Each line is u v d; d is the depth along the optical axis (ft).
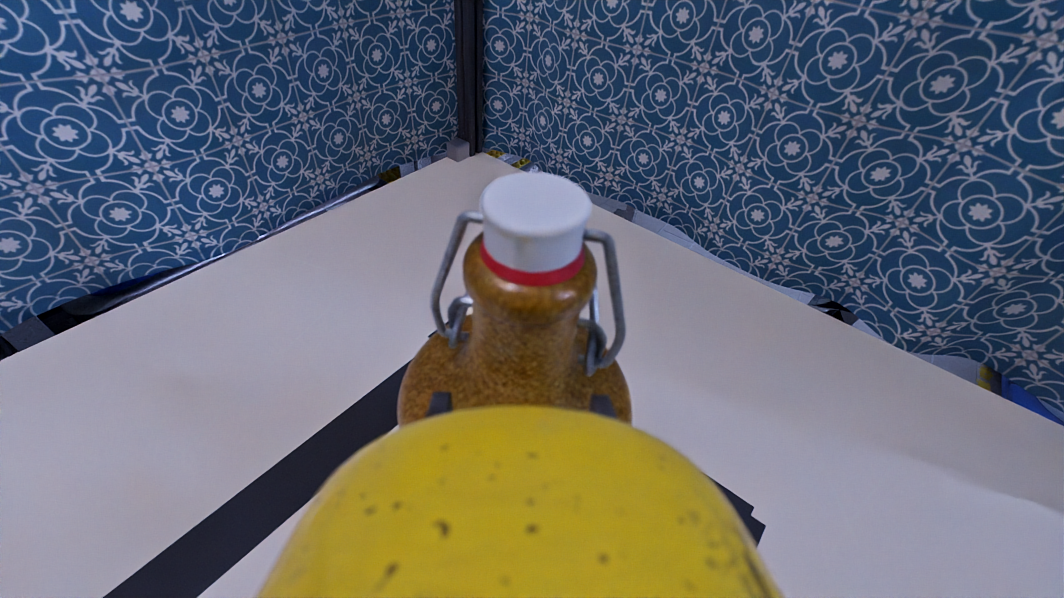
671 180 1.385
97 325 1.024
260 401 0.919
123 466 0.809
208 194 1.115
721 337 1.133
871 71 0.925
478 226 1.389
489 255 0.364
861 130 0.987
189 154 1.042
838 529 0.819
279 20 1.074
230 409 0.902
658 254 1.353
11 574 0.686
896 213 1.063
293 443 0.861
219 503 0.777
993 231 0.923
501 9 1.410
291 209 1.336
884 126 0.964
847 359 1.111
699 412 0.974
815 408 1.002
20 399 0.886
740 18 1.062
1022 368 1.074
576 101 1.414
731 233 1.298
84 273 1.060
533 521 0.165
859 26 0.902
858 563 0.781
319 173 1.358
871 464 0.915
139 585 0.687
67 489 0.776
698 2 1.096
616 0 1.186
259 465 0.828
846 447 0.939
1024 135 0.852
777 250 1.236
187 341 1.011
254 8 1.021
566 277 0.362
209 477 0.806
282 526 0.759
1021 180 0.868
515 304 0.355
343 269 1.211
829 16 0.927
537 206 0.342
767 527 0.813
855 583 0.759
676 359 1.073
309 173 1.331
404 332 1.073
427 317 1.111
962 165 0.944
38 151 0.895
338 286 1.165
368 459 0.224
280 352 1.007
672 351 1.089
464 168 1.629
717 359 1.082
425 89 1.511
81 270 1.053
